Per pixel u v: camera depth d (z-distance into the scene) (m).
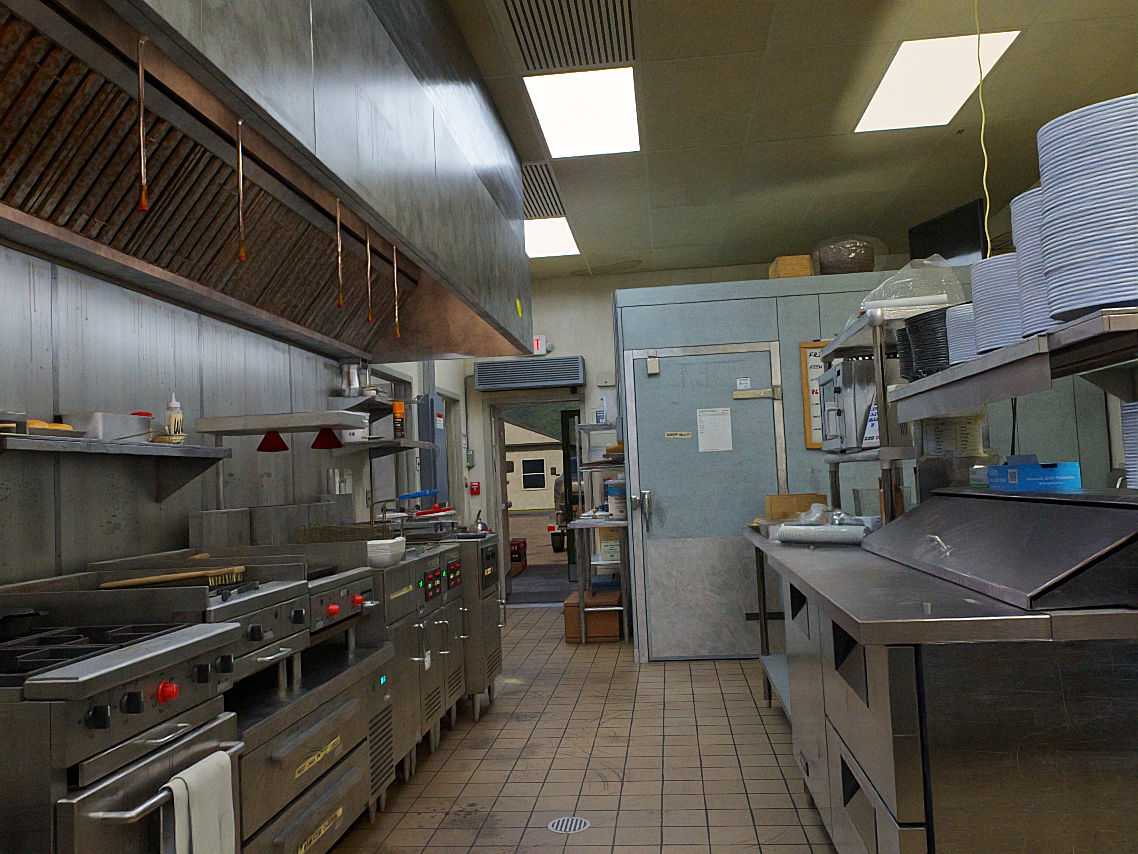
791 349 5.946
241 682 2.850
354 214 4.546
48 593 2.271
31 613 1.990
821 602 2.107
